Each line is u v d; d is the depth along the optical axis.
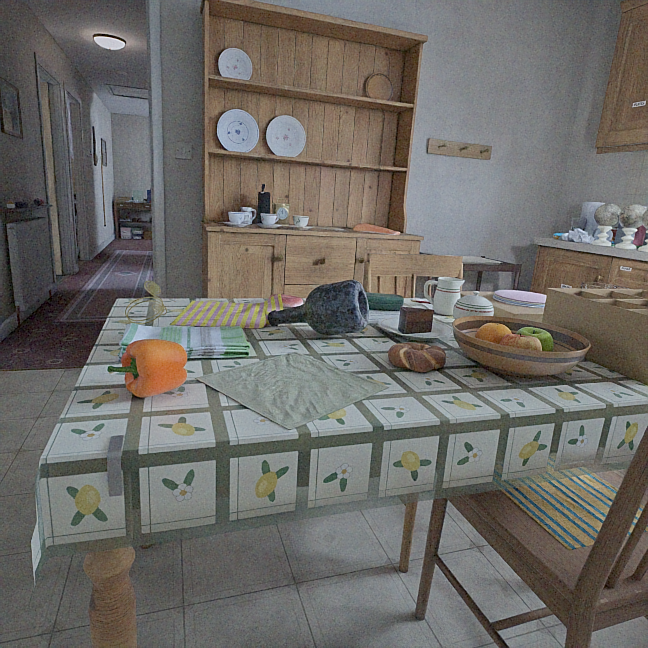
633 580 0.787
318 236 2.452
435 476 1.868
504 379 0.847
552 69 3.108
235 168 2.623
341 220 2.896
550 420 0.737
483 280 3.386
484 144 3.100
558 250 2.670
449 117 2.973
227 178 2.623
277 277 2.442
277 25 2.472
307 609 1.222
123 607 0.621
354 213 2.910
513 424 0.714
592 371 0.925
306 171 2.749
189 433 0.578
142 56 5.149
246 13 2.338
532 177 3.283
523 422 0.720
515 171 3.227
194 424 0.601
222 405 0.661
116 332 0.956
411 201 3.046
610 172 3.011
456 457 0.683
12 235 3.185
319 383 0.761
